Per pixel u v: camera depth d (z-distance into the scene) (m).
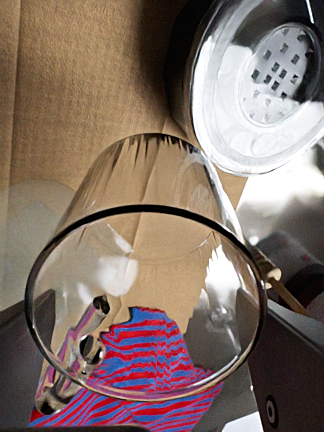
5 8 0.141
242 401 0.475
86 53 0.162
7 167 0.174
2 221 0.188
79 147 0.184
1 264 0.201
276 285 0.285
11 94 0.158
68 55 0.160
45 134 0.174
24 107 0.163
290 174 0.274
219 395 0.433
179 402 0.377
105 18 0.158
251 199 0.270
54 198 0.194
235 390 0.446
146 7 0.163
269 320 0.104
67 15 0.151
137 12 0.162
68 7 0.150
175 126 0.203
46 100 0.166
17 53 0.151
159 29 0.171
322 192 0.305
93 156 0.190
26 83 0.158
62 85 0.165
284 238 0.317
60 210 0.199
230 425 1.341
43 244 0.206
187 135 0.201
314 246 0.346
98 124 0.182
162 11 0.167
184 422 0.424
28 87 0.159
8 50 0.149
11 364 0.095
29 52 0.152
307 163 0.276
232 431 1.385
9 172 0.176
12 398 0.096
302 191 0.292
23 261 0.206
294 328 0.091
